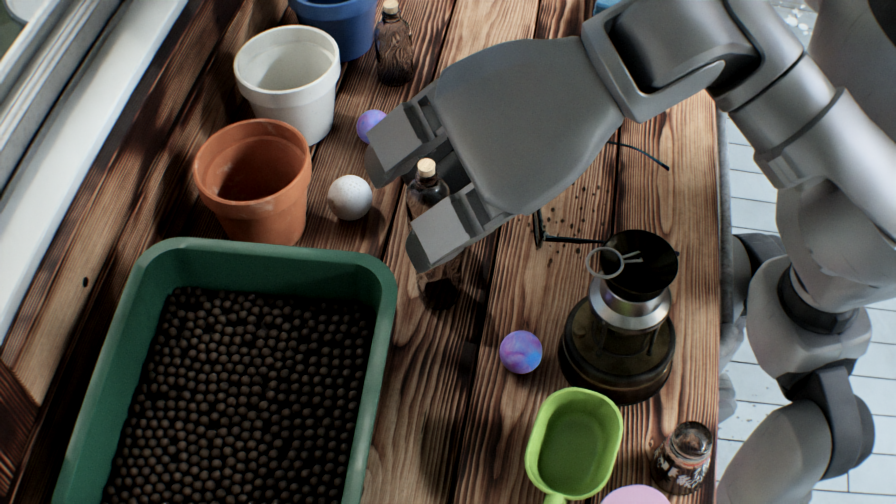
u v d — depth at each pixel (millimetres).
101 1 781
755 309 953
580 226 859
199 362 687
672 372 759
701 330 785
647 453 713
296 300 732
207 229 861
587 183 893
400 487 698
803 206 501
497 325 791
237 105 967
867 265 471
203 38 863
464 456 714
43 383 639
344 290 718
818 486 1582
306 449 644
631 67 446
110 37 799
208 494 617
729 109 473
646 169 904
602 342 711
